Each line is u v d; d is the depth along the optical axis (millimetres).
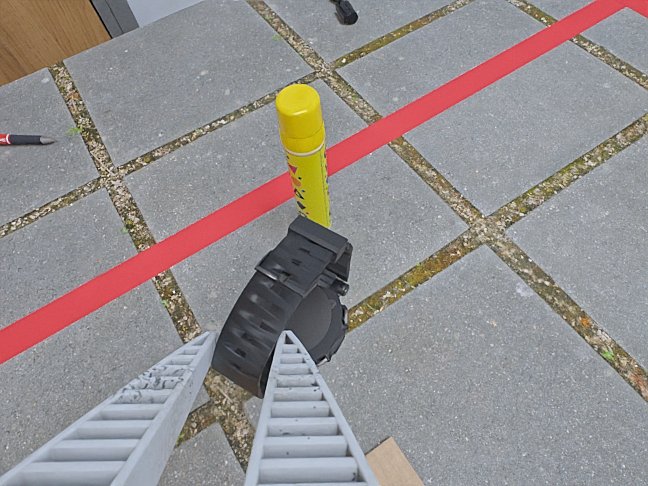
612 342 293
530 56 435
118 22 707
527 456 263
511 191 358
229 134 411
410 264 332
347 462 98
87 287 341
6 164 412
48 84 465
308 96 232
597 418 271
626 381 280
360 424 279
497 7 478
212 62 465
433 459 266
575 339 296
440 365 293
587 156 370
